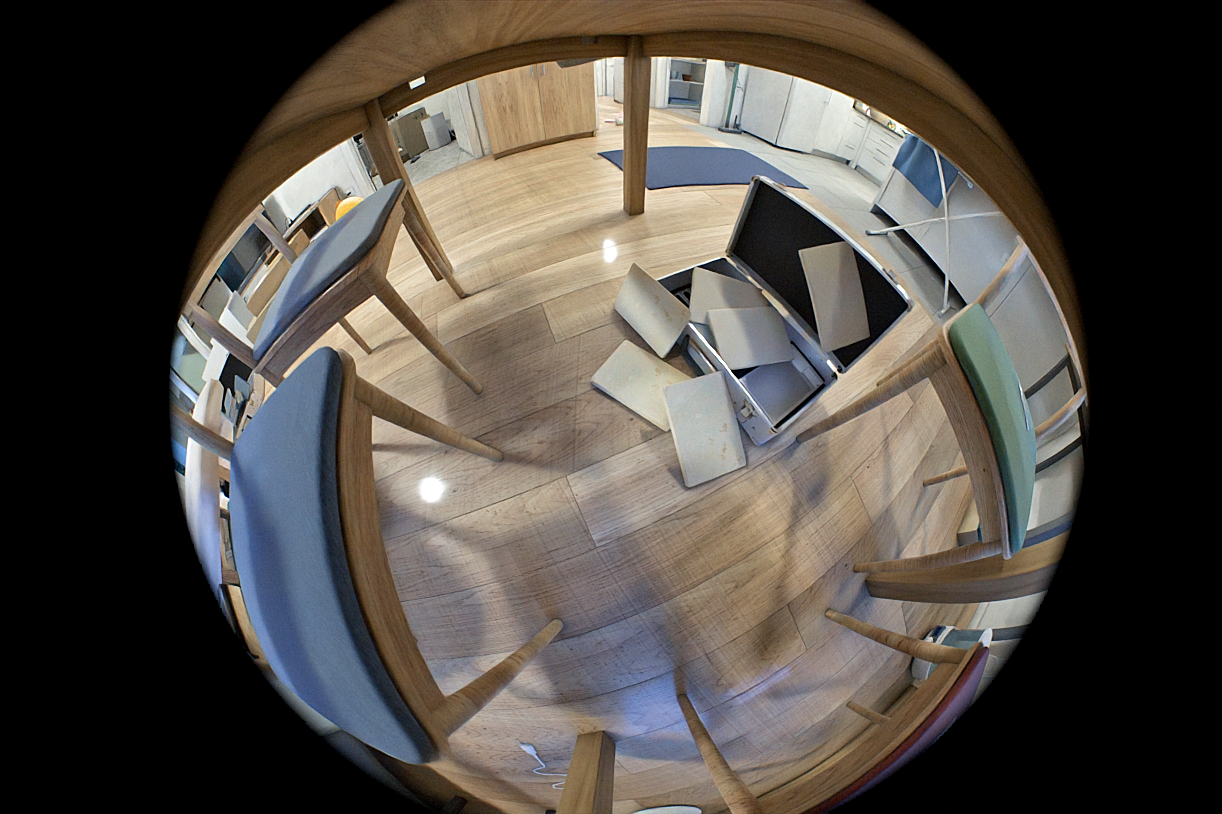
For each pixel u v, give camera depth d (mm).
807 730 241
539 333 714
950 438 584
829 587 443
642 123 624
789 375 599
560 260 841
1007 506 96
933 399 651
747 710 317
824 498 537
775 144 1738
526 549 495
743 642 408
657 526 523
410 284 831
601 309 748
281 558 70
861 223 1177
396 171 419
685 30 228
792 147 1728
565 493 548
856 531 495
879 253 1033
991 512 134
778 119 1490
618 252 858
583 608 448
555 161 1297
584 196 1048
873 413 628
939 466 544
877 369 693
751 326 607
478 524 510
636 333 715
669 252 863
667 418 606
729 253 711
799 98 1181
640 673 384
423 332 418
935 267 1149
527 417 616
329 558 88
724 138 1703
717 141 1619
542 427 607
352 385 173
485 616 423
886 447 583
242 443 100
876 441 592
